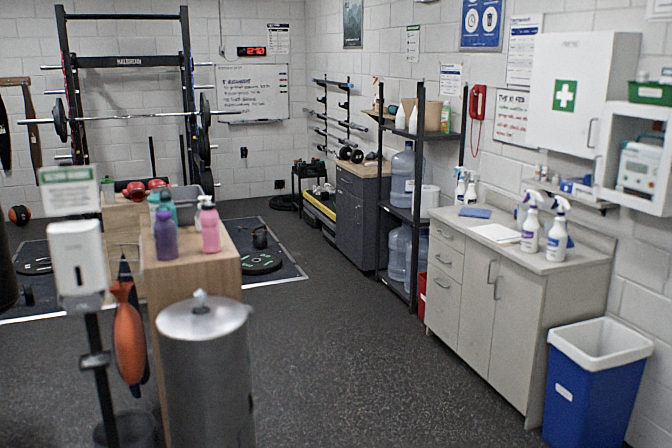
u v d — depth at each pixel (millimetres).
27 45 5604
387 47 4545
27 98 5695
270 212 6349
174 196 2752
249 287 4327
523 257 2515
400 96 4421
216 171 6733
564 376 2387
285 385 3048
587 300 2543
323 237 5424
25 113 5734
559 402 2442
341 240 4888
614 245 2499
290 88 6754
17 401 2882
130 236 3951
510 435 2632
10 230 5727
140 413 2435
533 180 2862
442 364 3249
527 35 2899
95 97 5991
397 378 3111
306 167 5976
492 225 2969
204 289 2150
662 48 2164
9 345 3446
